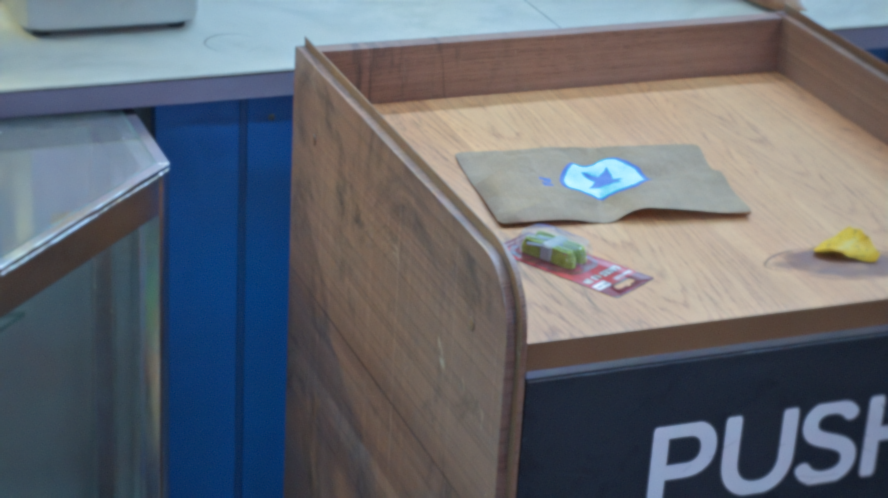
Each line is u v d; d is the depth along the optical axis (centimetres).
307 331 218.3
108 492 251.4
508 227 189.2
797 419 182.1
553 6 252.1
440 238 178.8
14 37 231.8
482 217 191.0
